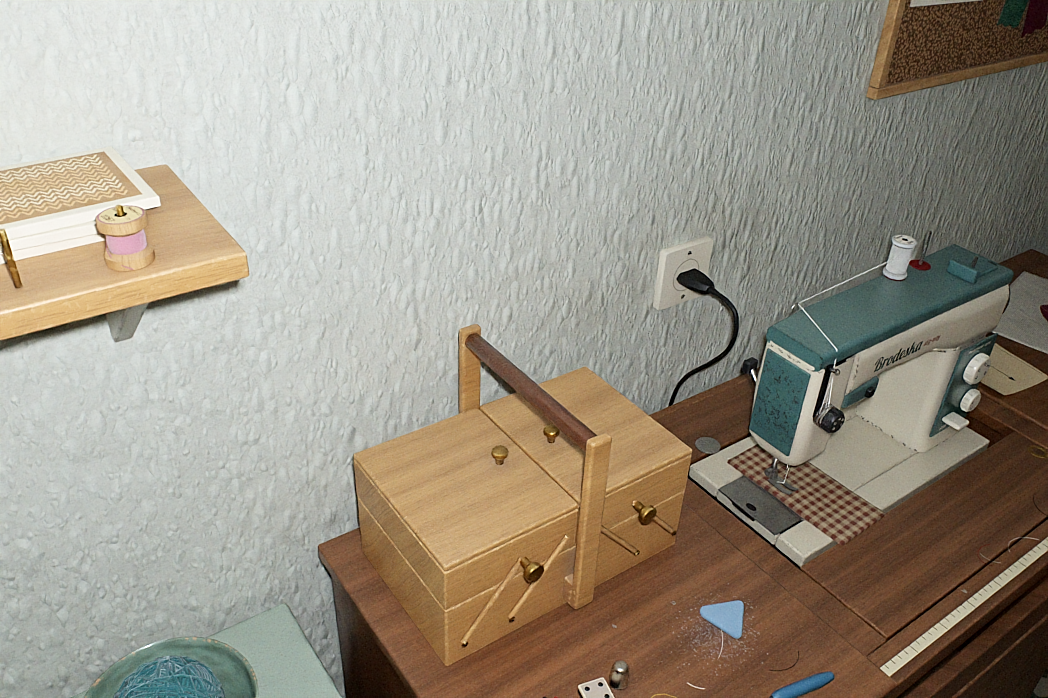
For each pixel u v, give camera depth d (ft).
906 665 2.734
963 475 3.516
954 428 3.533
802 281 4.108
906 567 3.084
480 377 2.956
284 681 2.742
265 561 2.963
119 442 2.430
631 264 3.339
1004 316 4.609
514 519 2.515
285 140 2.299
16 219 1.698
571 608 2.789
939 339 3.278
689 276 3.457
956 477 3.504
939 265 3.403
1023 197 5.103
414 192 2.613
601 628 2.728
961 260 3.447
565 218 3.024
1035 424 3.857
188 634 2.915
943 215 4.622
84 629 2.657
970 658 3.036
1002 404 3.963
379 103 2.407
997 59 4.138
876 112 3.813
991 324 3.477
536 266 3.052
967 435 3.740
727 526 3.220
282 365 2.629
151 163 2.125
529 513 2.538
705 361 3.948
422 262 2.754
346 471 2.986
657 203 3.262
